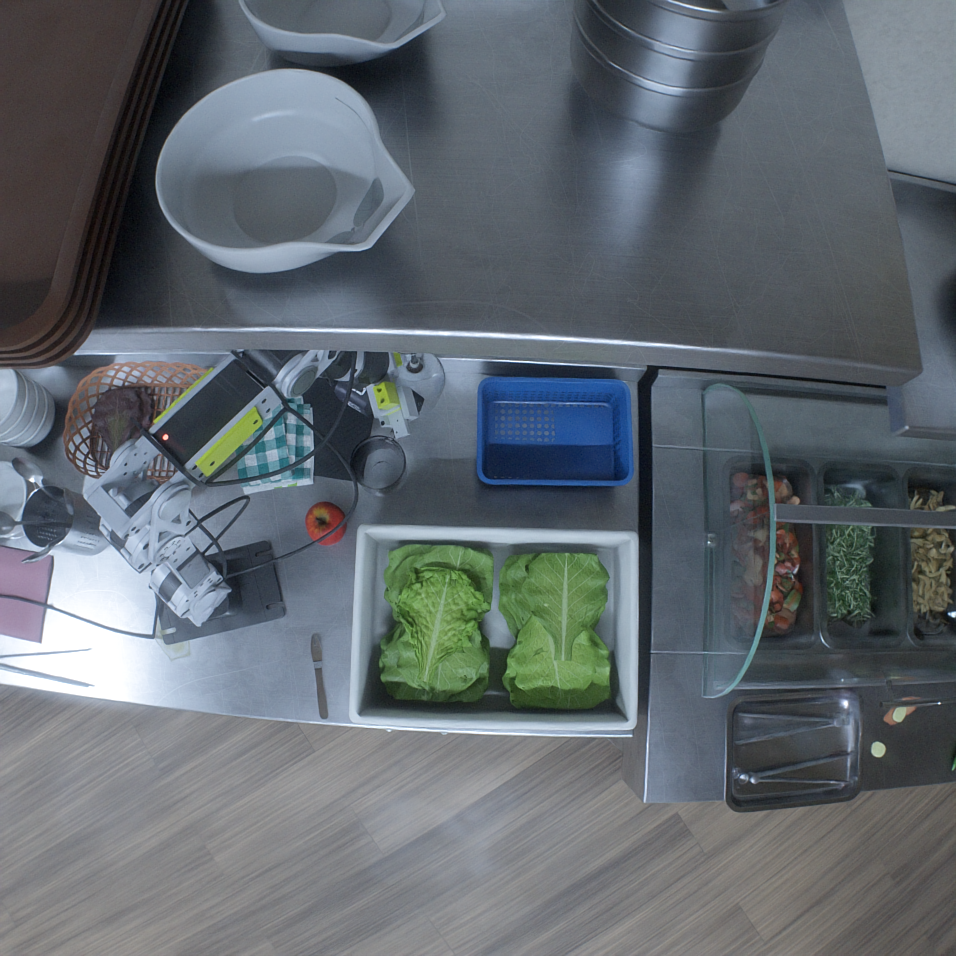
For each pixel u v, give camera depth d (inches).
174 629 41.48
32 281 11.93
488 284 13.02
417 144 13.65
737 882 68.89
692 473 43.34
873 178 13.62
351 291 13.00
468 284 13.02
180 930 67.75
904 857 68.87
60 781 70.80
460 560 39.30
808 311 12.96
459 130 13.72
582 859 69.67
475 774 71.49
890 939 66.95
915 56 16.81
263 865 69.43
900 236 13.36
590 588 39.00
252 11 13.21
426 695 37.98
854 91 14.12
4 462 39.88
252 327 12.90
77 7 13.36
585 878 69.26
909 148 20.92
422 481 43.25
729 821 70.26
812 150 13.73
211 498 43.06
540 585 38.96
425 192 13.42
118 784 70.89
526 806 70.83
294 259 11.89
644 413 45.96
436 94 13.91
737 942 67.49
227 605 38.85
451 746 72.06
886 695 40.58
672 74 11.29
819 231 13.32
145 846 69.59
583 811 70.69
